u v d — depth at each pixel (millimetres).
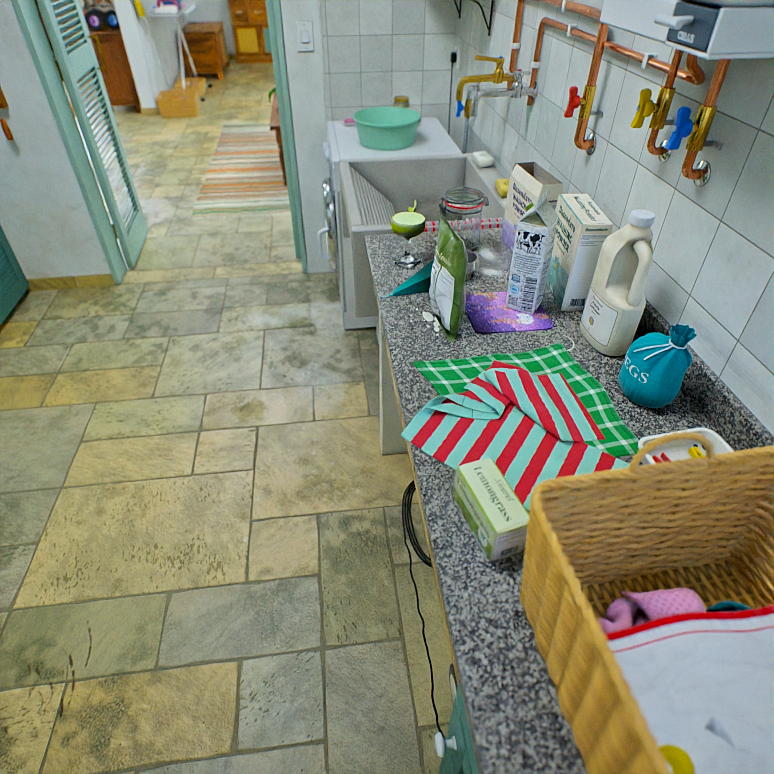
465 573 762
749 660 605
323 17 2425
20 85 2451
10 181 2704
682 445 936
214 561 1776
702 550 741
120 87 5737
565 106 1488
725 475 655
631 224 1011
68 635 1592
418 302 1304
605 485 624
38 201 2782
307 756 1361
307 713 1435
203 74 7426
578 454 927
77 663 1532
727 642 618
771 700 574
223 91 6682
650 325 1149
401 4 2431
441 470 905
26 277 3034
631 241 1020
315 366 2554
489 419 991
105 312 2907
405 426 998
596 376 1092
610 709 481
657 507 668
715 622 636
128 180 3338
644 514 677
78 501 1961
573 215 1178
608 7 937
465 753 784
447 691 1476
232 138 5211
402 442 2092
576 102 1283
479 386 1049
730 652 609
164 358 2604
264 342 2701
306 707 1446
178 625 1615
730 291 938
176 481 2030
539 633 662
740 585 740
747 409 916
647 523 683
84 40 2869
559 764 589
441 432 969
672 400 1000
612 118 1261
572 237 1186
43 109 2523
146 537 1846
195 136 5285
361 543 1827
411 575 1731
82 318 2863
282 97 2765
